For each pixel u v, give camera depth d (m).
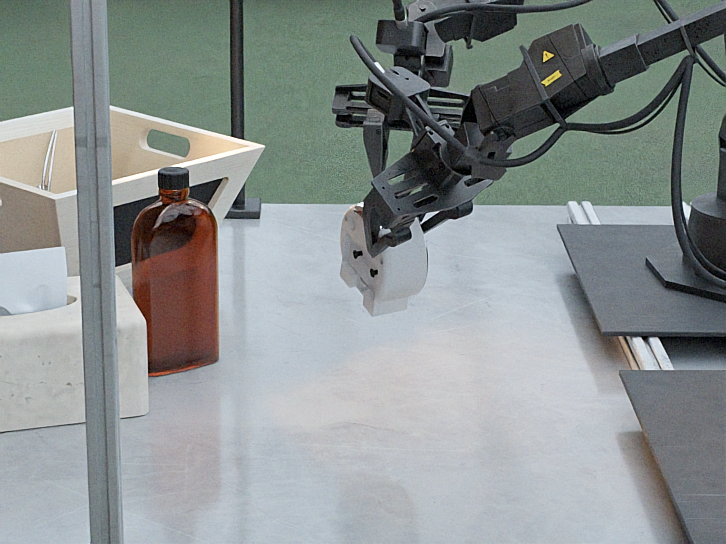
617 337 1.958
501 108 1.544
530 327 1.984
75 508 1.545
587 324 1.996
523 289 2.105
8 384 1.680
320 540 1.494
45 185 2.187
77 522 1.520
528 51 1.556
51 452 1.653
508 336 1.957
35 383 1.689
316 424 1.723
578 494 1.584
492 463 1.644
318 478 1.608
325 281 2.123
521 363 1.881
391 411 1.755
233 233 2.297
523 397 1.793
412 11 1.848
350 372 1.851
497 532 1.513
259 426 1.716
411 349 1.915
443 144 1.619
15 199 1.964
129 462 1.635
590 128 1.538
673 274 2.024
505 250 2.245
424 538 1.500
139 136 2.248
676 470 1.550
